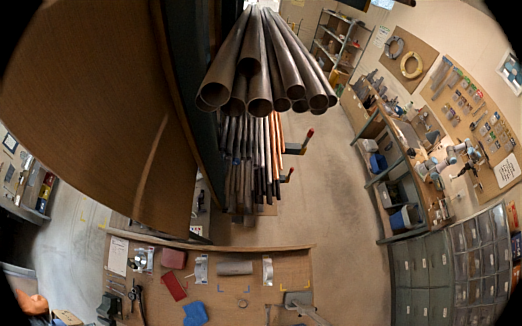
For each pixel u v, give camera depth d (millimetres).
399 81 1645
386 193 1627
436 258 847
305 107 399
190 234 847
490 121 432
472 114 633
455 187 939
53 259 788
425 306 731
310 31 3493
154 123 392
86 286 864
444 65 826
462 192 836
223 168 931
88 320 619
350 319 1150
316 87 324
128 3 135
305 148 786
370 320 1119
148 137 368
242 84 352
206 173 968
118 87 216
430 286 796
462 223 687
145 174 364
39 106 56
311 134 695
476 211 628
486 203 516
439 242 867
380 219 1780
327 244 1586
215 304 585
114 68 187
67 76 90
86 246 1117
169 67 375
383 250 1572
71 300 642
